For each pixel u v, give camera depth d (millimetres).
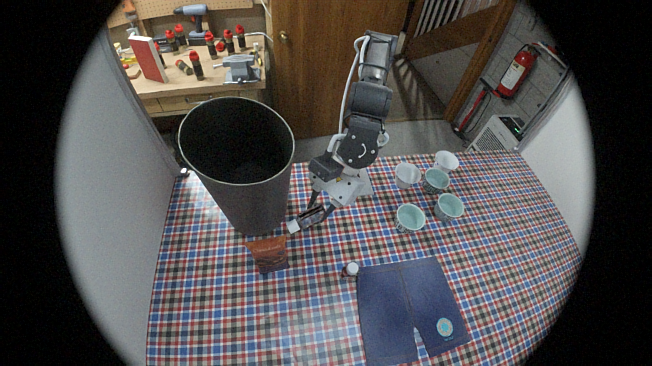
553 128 764
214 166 585
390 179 790
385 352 492
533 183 835
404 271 607
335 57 1612
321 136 2211
